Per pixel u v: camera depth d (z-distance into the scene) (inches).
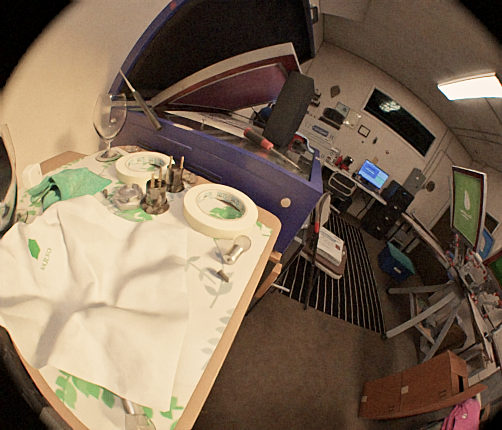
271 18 13.06
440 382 12.87
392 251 84.33
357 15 30.23
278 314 45.08
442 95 47.09
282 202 12.89
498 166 39.28
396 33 29.60
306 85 15.48
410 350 46.45
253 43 18.44
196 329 5.00
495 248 39.17
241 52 19.85
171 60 13.80
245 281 7.43
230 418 19.99
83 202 4.61
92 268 3.78
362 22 35.50
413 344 49.55
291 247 22.66
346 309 54.94
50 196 4.28
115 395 2.00
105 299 3.96
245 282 7.39
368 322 53.11
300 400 26.93
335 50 74.78
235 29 13.46
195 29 10.48
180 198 9.89
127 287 4.40
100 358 2.26
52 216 3.04
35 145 5.53
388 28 29.57
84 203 4.61
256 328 39.52
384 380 27.68
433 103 62.51
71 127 9.77
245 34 15.37
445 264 38.77
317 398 27.93
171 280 5.07
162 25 6.79
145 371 2.55
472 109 32.17
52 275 2.63
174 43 11.09
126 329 2.94
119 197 6.82
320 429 20.62
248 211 10.42
